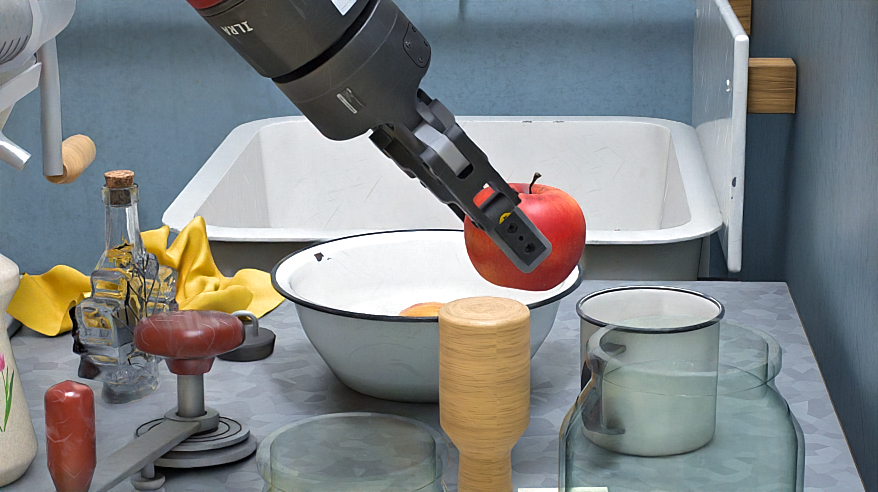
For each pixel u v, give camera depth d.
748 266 1.953
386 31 0.955
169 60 2.180
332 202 2.042
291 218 2.038
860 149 1.209
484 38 2.148
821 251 1.391
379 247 1.295
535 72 2.155
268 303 1.384
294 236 1.569
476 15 2.142
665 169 1.969
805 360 1.252
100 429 1.144
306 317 1.178
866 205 1.183
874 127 1.154
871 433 1.157
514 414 0.921
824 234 1.376
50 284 1.356
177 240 1.387
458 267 1.298
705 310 1.126
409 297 1.298
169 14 2.165
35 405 1.186
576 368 1.242
